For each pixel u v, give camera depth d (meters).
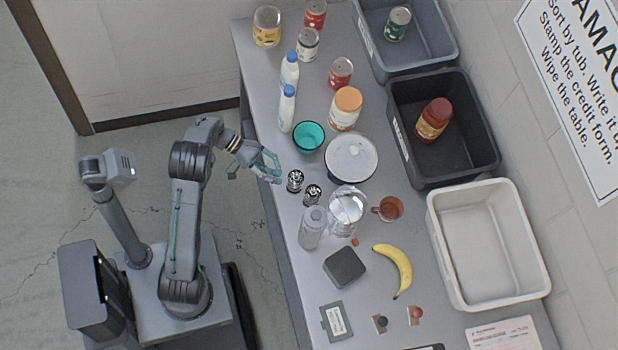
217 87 2.920
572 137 1.677
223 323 1.960
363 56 2.270
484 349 1.896
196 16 2.406
